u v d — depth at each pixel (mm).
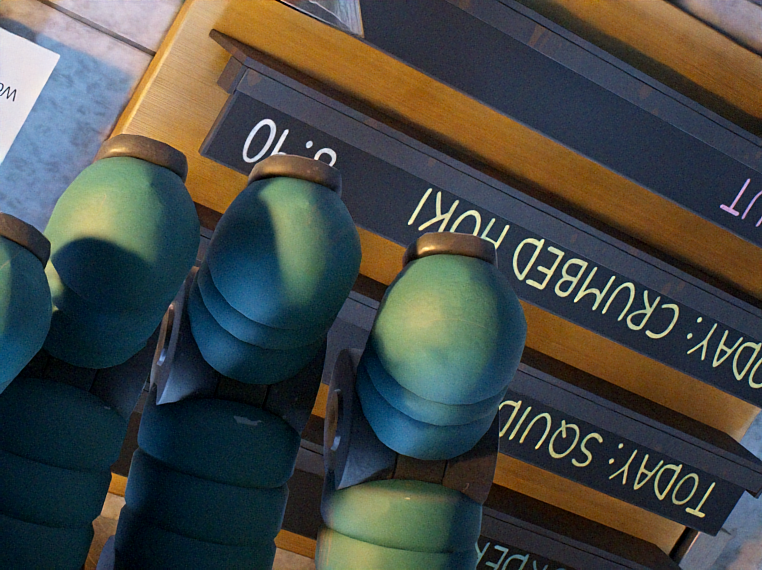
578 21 794
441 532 157
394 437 155
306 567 869
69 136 732
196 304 156
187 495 158
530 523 843
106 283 140
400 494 157
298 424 161
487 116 794
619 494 863
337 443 161
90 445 151
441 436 153
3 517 150
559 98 760
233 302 150
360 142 725
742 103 848
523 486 887
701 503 887
